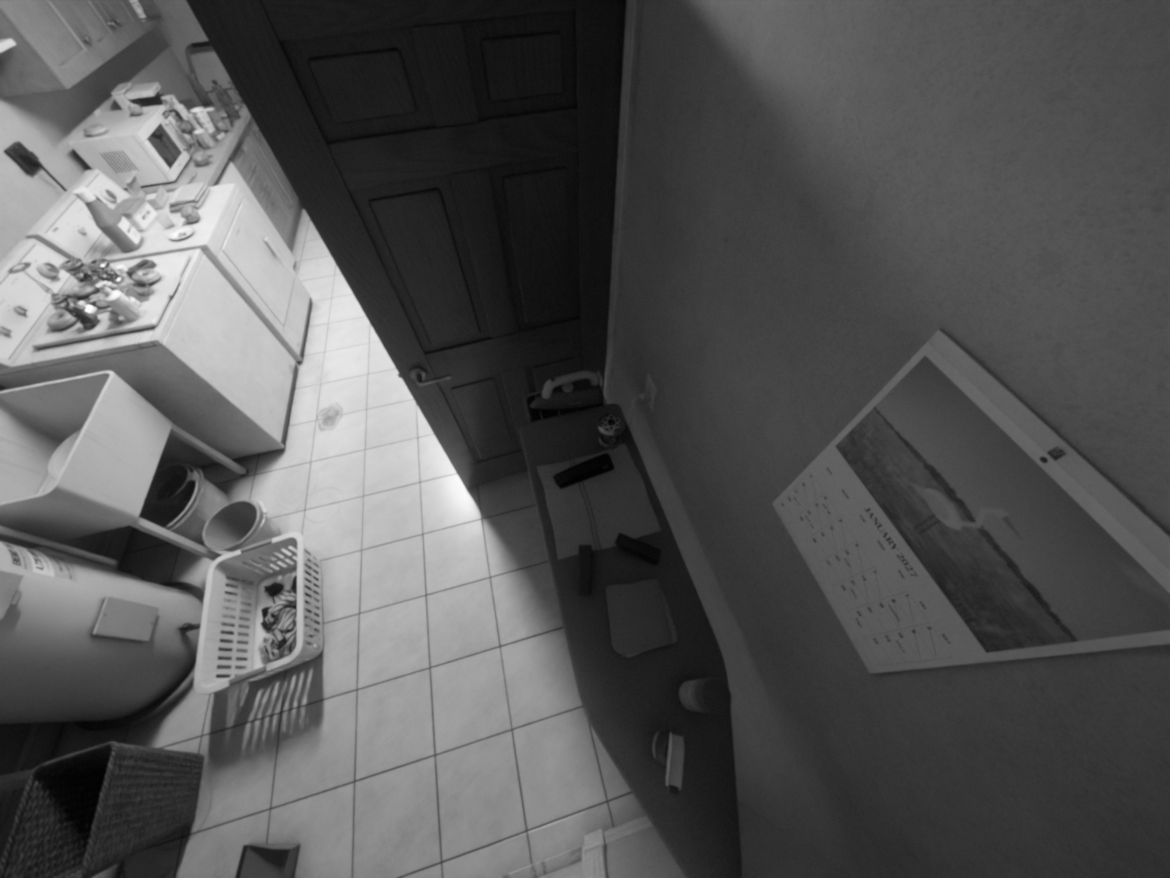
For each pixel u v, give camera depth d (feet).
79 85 7.923
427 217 3.480
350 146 2.914
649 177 3.123
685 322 3.094
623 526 3.987
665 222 3.035
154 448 5.745
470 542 6.817
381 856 4.678
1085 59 0.867
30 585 4.085
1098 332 0.948
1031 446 1.119
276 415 7.766
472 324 4.526
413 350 4.533
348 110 2.761
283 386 8.232
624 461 4.405
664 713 3.125
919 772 1.804
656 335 3.738
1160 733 0.990
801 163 1.688
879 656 1.855
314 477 7.552
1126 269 0.882
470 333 4.616
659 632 3.412
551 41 2.819
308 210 3.143
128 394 5.490
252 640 5.933
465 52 2.714
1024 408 1.116
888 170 1.345
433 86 2.800
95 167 7.545
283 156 2.834
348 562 6.646
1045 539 1.133
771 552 2.632
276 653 5.793
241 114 10.197
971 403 1.247
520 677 5.700
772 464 2.398
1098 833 1.167
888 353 1.501
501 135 3.168
